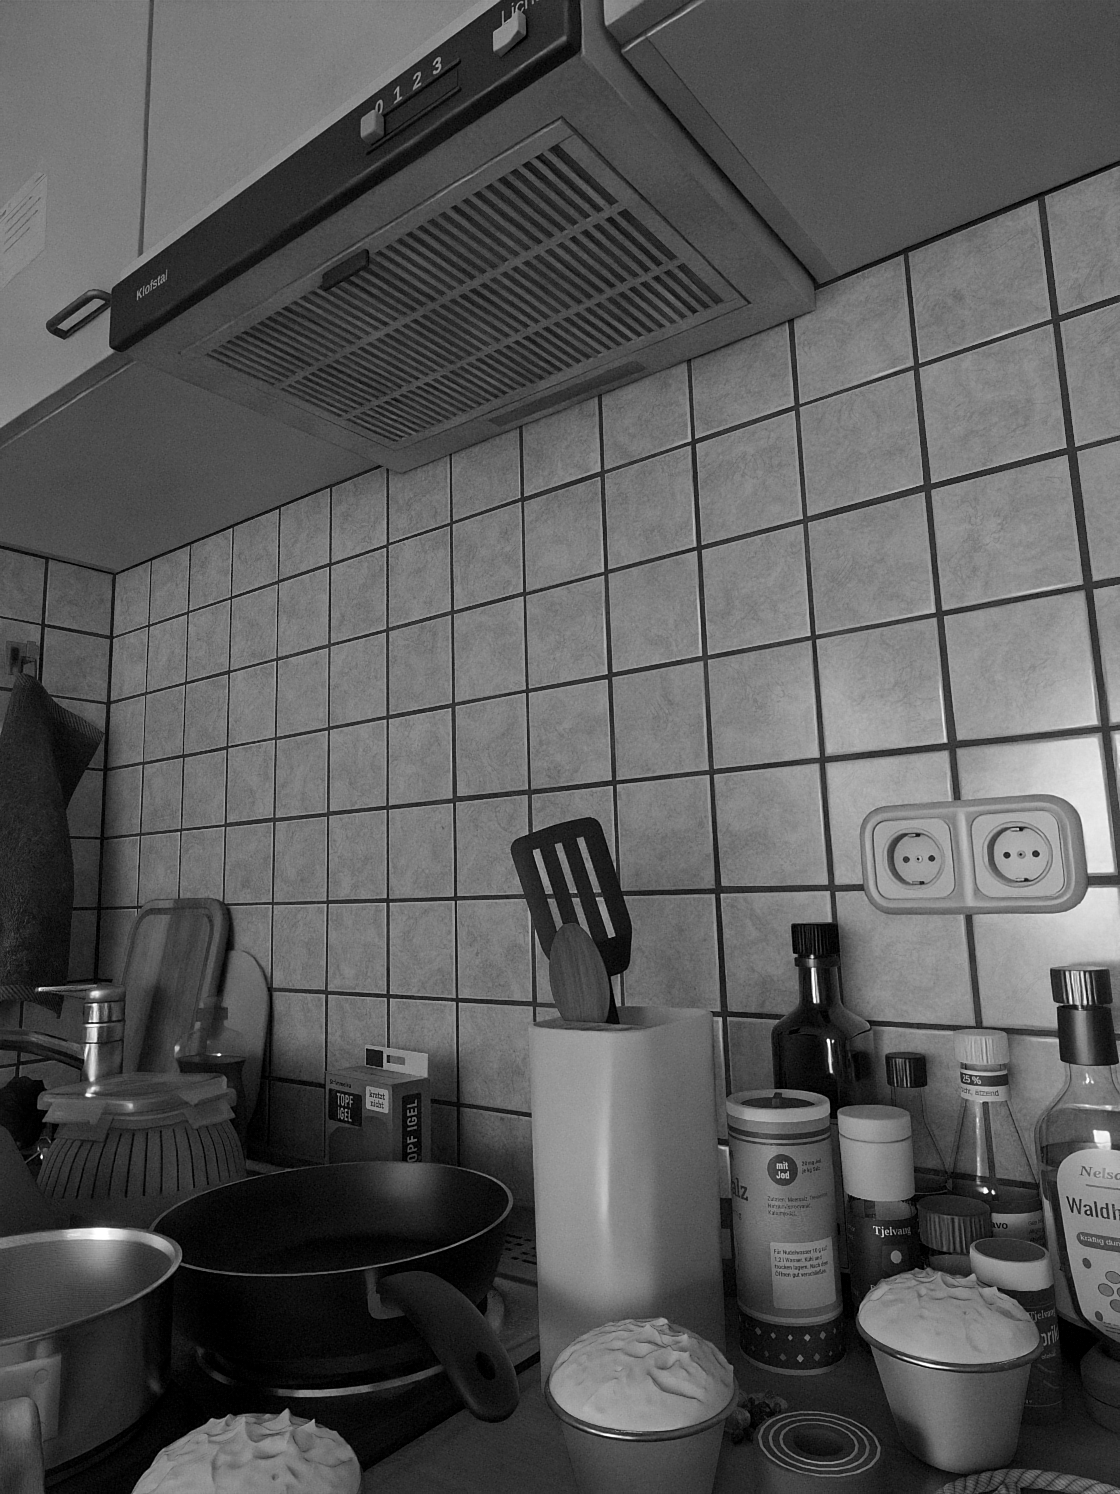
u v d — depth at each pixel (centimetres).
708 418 88.4
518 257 74.8
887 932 73.7
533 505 100.0
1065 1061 61.1
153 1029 122.1
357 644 114.2
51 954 126.6
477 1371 45.2
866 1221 60.3
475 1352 46.2
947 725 72.9
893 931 73.5
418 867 104.1
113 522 129.8
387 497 114.0
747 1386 57.5
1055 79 62.4
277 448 110.0
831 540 80.0
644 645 89.9
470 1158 95.5
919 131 66.3
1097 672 67.2
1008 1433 48.1
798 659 80.5
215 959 119.2
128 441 107.2
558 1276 55.7
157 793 136.2
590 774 92.0
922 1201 60.9
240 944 121.2
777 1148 60.7
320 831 114.4
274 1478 37.0
